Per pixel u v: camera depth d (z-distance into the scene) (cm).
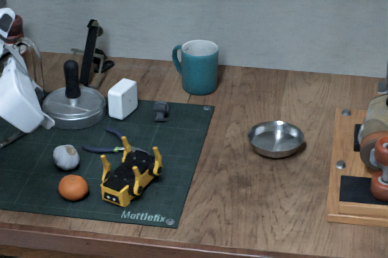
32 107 141.4
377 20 199.5
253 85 203.4
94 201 167.0
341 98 198.3
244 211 164.7
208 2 204.5
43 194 168.8
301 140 180.1
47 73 208.9
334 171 171.8
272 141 181.8
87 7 210.4
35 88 156.3
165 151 180.7
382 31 200.6
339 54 205.4
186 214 164.1
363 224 160.5
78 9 211.0
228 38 208.2
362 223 160.5
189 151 180.7
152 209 164.8
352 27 201.5
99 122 190.1
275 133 184.3
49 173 174.6
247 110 194.3
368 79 205.5
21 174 174.3
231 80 205.3
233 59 210.8
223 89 201.9
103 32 213.0
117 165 176.7
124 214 163.6
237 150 181.4
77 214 163.7
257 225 161.2
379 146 158.9
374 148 164.9
